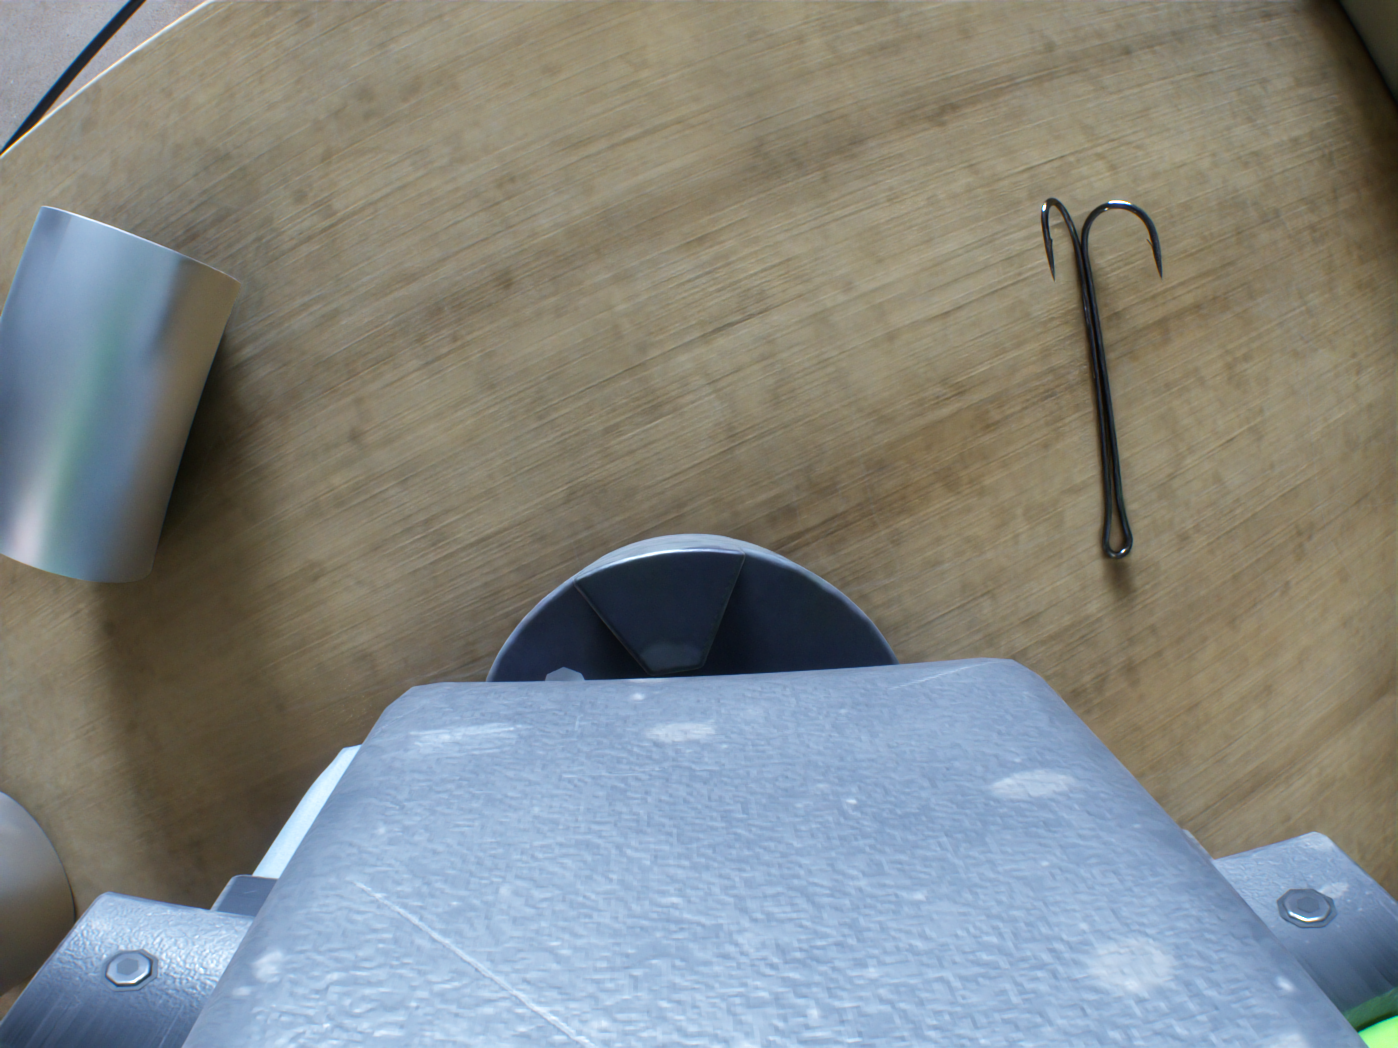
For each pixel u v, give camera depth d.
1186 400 0.131
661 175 0.127
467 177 0.125
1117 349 0.131
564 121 0.126
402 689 0.125
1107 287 0.131
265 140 0.123
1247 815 0.133
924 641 0.129
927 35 0.129
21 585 0.121
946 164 0.129
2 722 0.121
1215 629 0.132
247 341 0.124
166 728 0.123
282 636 0.124
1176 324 0.131
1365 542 0.134
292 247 0.124
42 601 0.122
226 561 0.124
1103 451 0.129
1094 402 0.131
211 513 0.124
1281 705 0.133
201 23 0.122
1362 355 0.134
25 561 0.089
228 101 0.123
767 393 0.128
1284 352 0.133
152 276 0.094
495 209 0.126
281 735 0.124
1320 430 0.133
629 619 0.090
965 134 0.129
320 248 0.124
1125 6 0.131
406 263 0.125
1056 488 0.130
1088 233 0.129
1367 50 0.134
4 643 0.121
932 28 0.129
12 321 0.087
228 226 0.123
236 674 0.124
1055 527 0.130
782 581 0.103
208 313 0.105
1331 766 0.134
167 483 0.109
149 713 0.123
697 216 0.127
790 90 0.128
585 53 0.126
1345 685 0.134
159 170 0.122
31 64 0.966
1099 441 0.131
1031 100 0.130
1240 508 0.132
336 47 0.124
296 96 0.124
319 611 0.125
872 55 0.128
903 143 0.129
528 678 0.101
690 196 0.127
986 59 0.129
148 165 0.122
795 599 0.103
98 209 0.122
